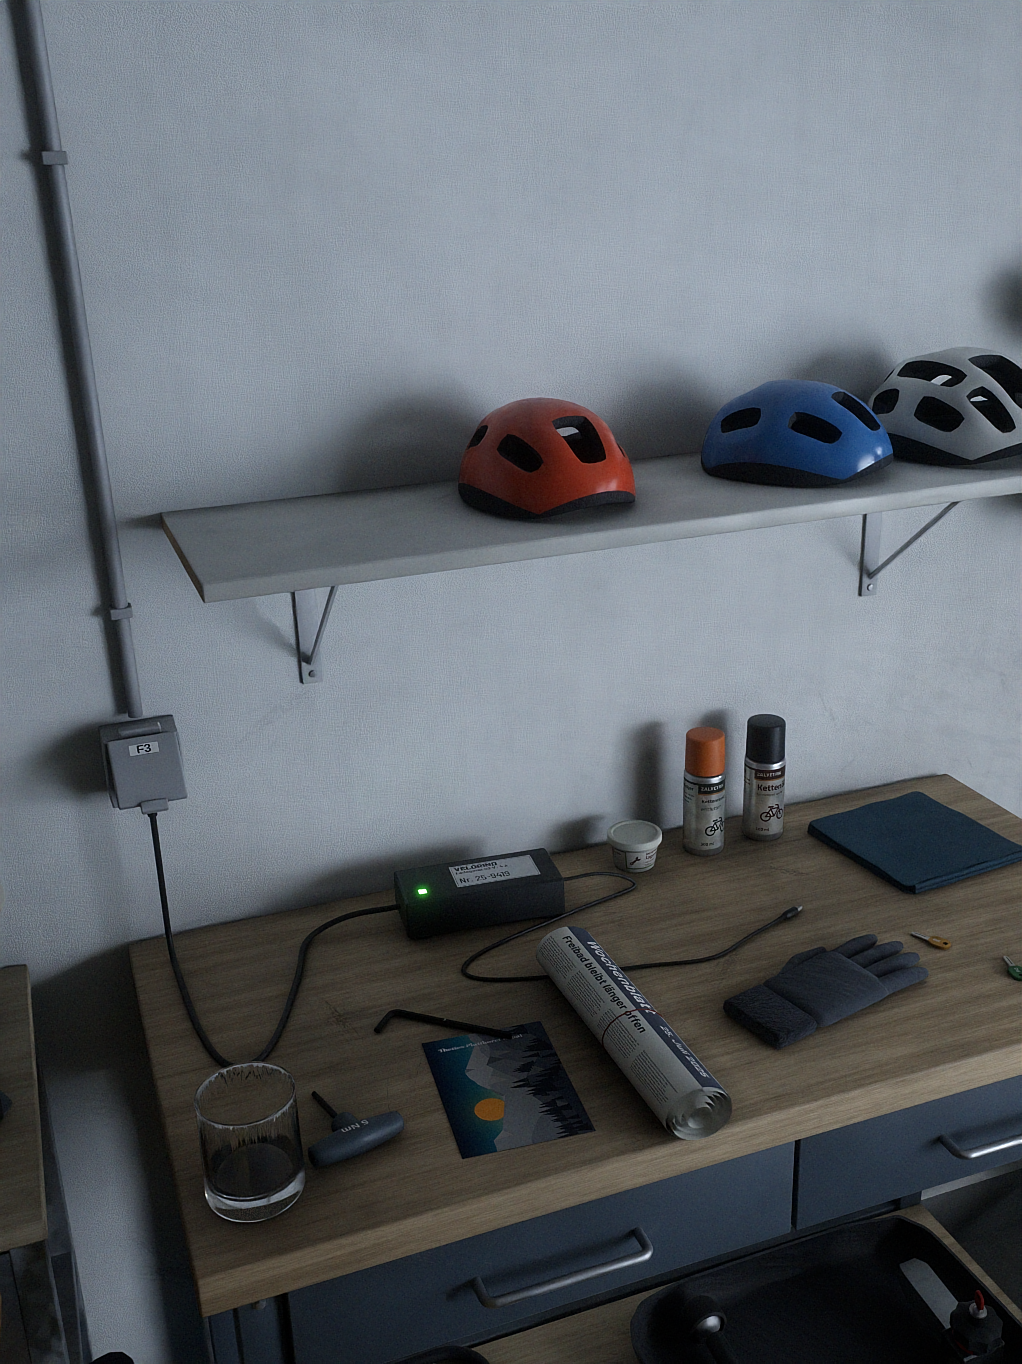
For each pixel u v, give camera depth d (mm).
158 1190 1725
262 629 1531
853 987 1418
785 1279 1984
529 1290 1212
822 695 1835
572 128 1468
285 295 1421
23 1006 1476
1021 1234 2329
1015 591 1891
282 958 1546
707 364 1615
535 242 1495
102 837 1546
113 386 1391
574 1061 1352
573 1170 1209
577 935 1468
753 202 1568
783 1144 1310
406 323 1474
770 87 1530
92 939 1582
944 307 1702
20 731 1474
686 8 1469
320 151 1387
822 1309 1935
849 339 1670
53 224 1324
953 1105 1375
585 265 1523
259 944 1576
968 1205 2287
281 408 1457
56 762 1499
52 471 1398
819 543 1753
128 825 1552
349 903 1656
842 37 1541
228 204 1373
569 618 1662
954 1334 1783
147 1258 1753
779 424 1450
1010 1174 2299
